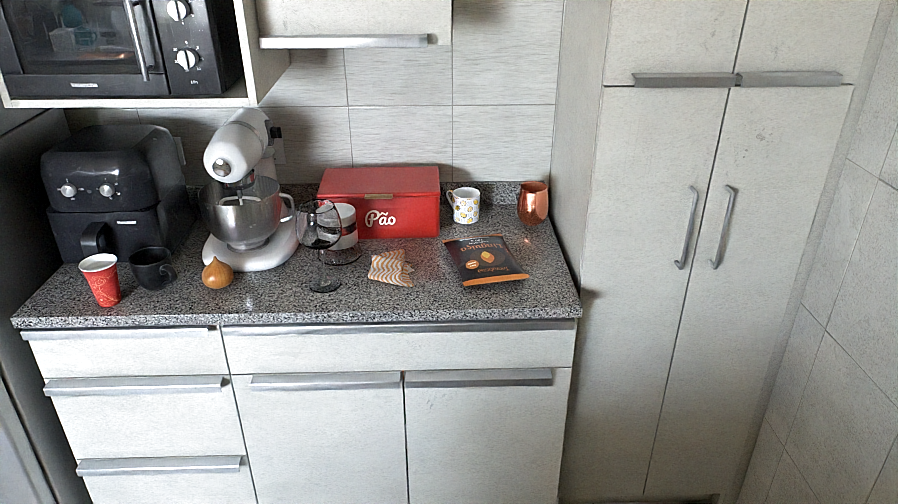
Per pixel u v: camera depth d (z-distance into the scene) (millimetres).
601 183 1477
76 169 1511
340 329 1496
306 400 1643
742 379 1781
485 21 1752
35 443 1616
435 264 1674
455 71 1815
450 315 1498
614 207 1509
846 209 1493
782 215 1534
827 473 1581
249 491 1798
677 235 1551
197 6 1312
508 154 1942
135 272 1510
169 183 1671
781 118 1415
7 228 1520
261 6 1425
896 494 1345
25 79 1372
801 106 1403
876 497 1406
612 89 1371
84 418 1648
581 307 1500
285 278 1613
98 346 1539
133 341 1535
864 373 1440
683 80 1333
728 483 1985
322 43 1435
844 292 1505
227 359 1582
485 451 1752
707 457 1927
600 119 1403
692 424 1858
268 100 1838
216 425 1674
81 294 1548
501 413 1686
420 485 1809
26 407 1580
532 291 1560
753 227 1547
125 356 1556
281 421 1675
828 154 1461
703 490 1997
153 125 1699
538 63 1812
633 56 1339
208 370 1585
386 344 1564
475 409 1676
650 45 1329
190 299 1529
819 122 1423
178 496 1799
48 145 1688
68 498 1755
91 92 1390
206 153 1500
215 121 1863
